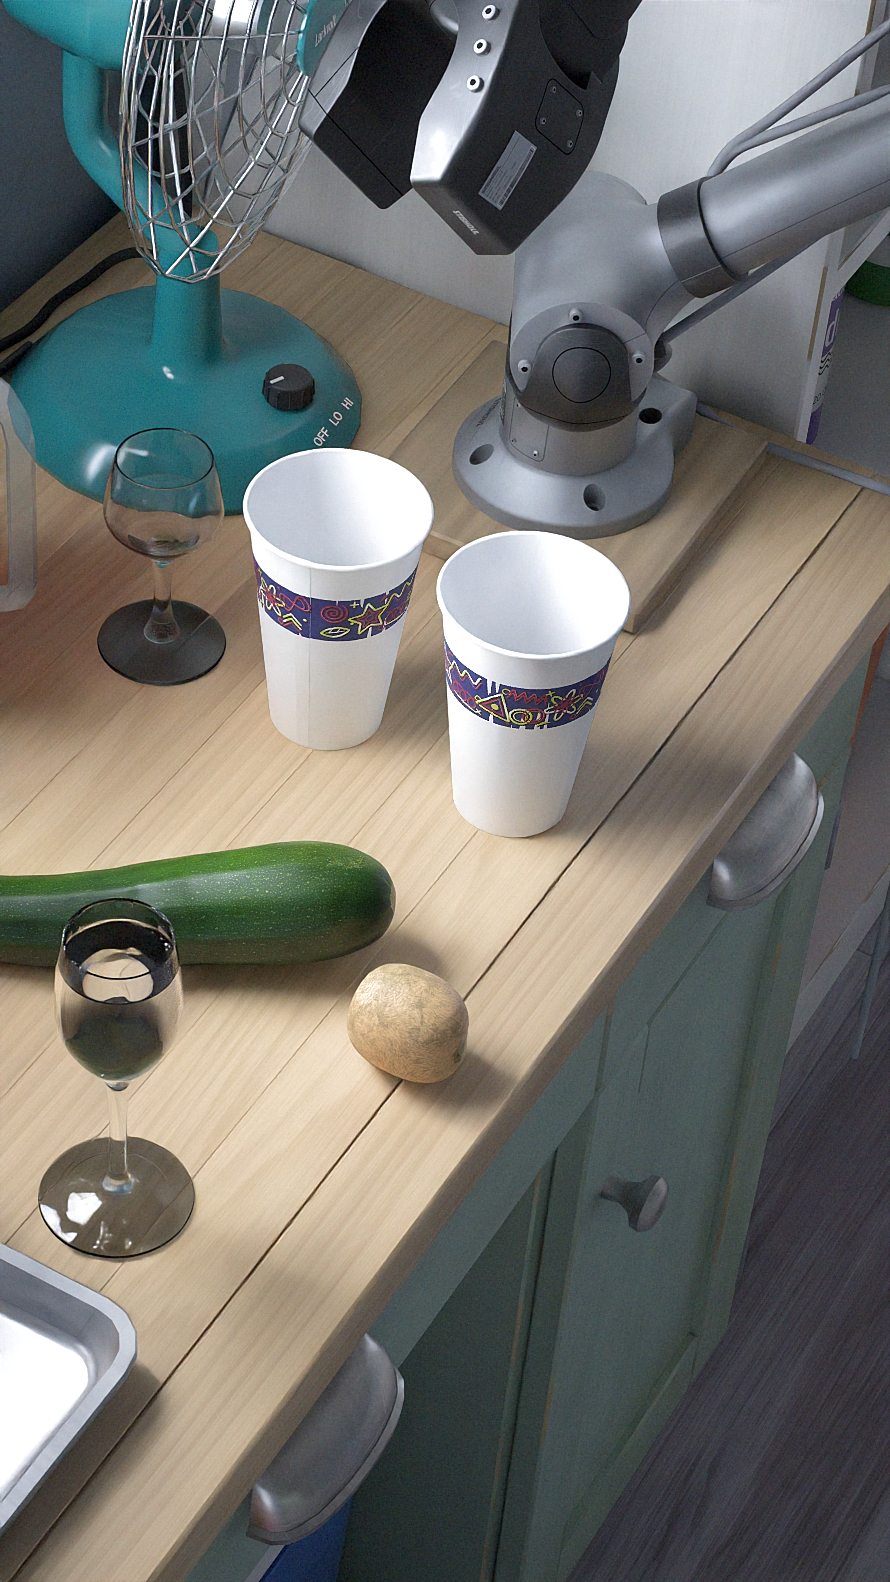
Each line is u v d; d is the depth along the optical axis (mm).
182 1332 1249
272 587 1415
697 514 1593
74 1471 1201
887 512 1629
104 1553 1178
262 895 1348
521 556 1418
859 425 2105
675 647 1546
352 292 1727
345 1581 1917
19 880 1360
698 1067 1757
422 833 1447
